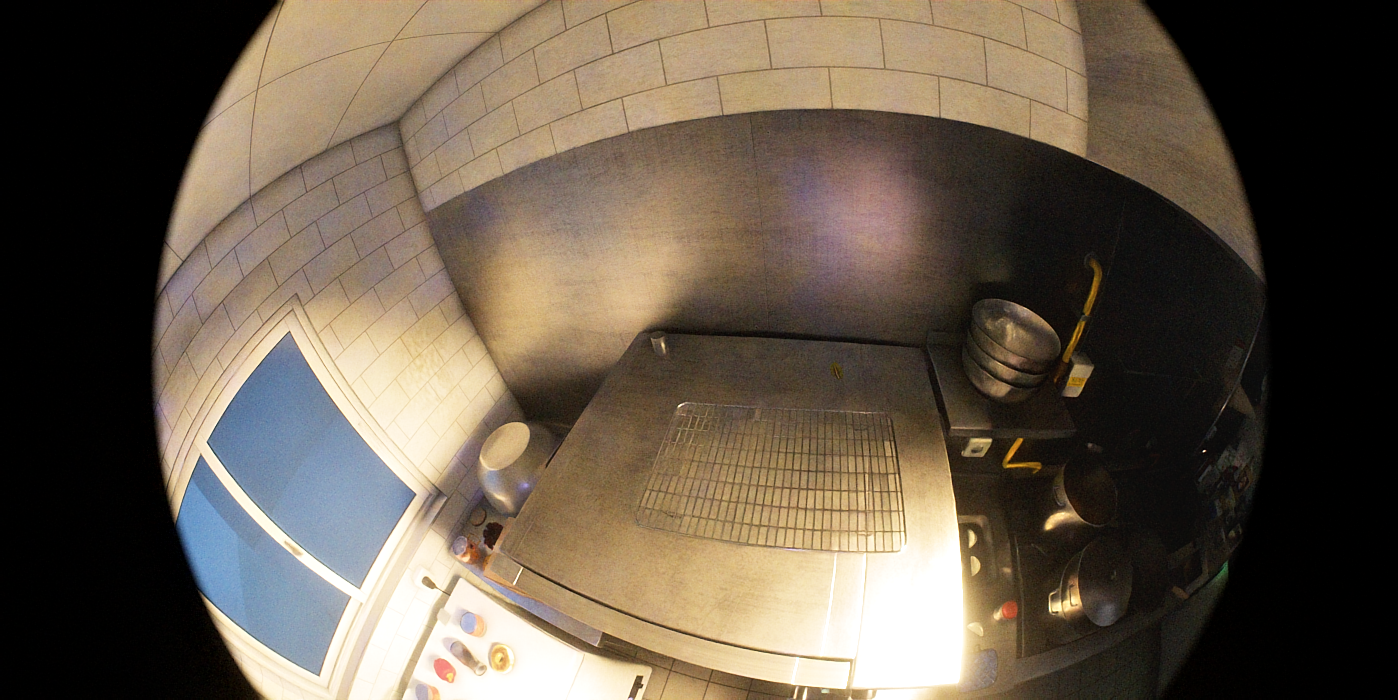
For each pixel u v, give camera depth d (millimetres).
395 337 822
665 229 713
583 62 497
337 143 432
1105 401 570
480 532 1055
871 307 692
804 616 344
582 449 615
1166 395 417
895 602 329
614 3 402
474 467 1166
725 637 338
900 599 330
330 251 536
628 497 523
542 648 720
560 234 788
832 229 614
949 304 624
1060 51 195
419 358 924
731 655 321
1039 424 453
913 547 380
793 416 609
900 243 585
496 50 480
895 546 389
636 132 584
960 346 662
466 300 1071
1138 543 404
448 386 1053
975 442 783
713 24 414
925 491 441
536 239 816
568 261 837
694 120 546
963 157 436
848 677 276
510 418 1375
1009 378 442
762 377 703
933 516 407
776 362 733
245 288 249
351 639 441
